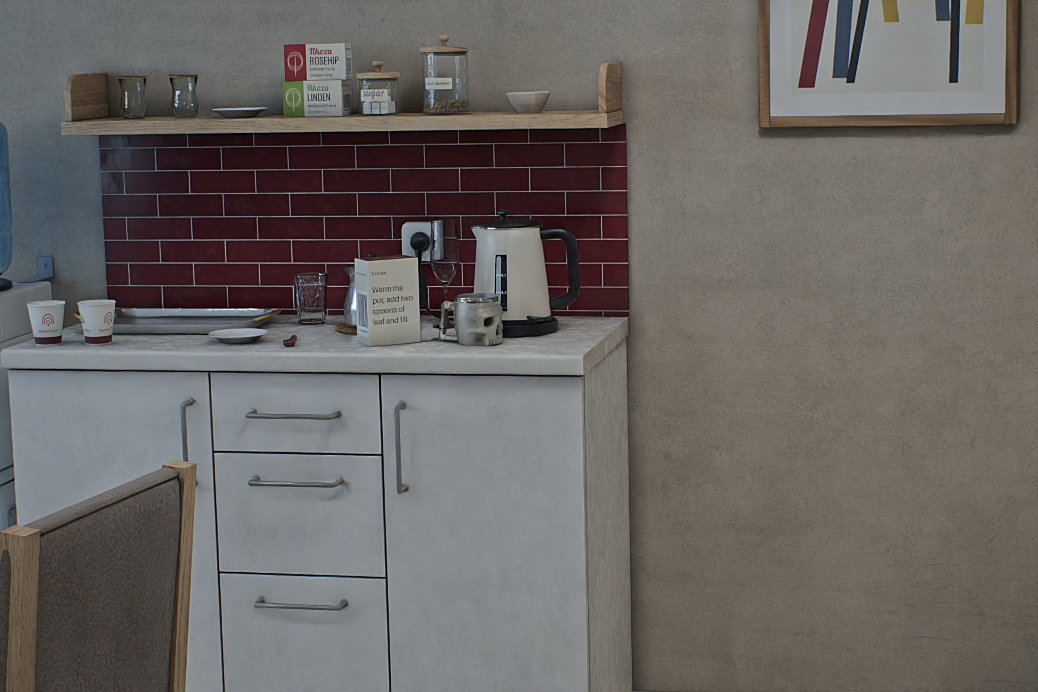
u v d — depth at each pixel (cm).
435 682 397.8
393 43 433.4
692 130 422.9
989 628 425.4
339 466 395.3
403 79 434.1
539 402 385.0
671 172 425.1
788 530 431.2
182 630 284.5
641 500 437.0
